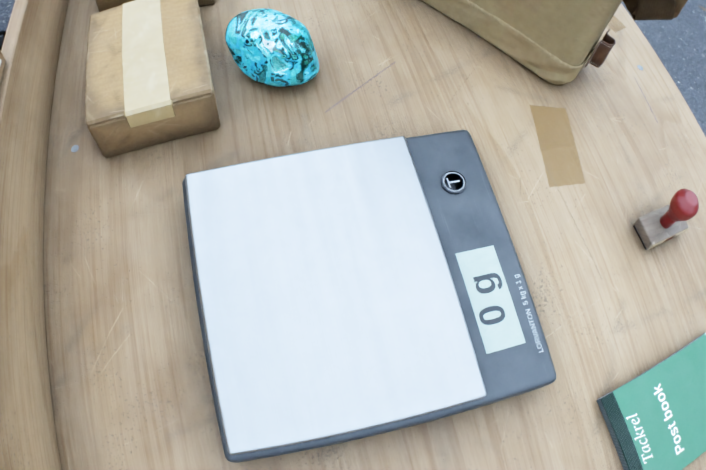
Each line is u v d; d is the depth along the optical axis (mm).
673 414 406
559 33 502
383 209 439
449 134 486
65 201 473
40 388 376
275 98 533
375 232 430
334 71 552
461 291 424
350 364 385
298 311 400
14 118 412
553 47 520
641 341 444
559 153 525
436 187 462
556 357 436
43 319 417
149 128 476
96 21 497
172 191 483
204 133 511
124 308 434
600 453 400
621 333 447
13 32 425
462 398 378
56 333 419
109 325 427
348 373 383
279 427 363
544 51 531
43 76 495
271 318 397
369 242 426
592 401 420
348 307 403
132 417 396
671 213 452
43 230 457
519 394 402
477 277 429
